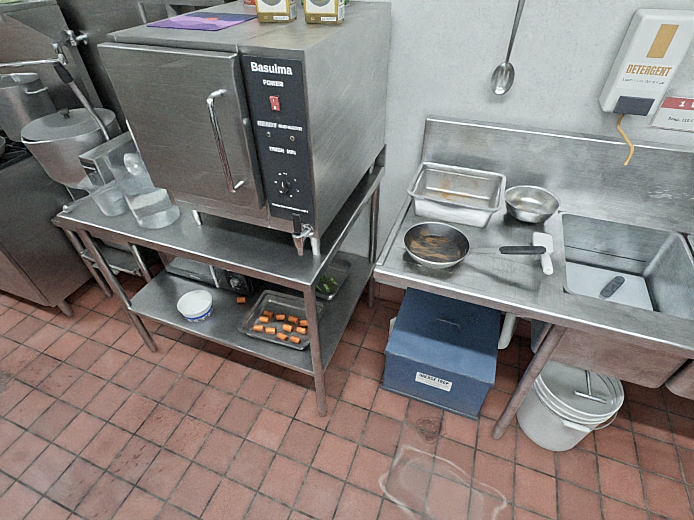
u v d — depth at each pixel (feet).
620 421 5.512
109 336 6.821
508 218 4.463
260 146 3.137
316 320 4.147
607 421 5.515
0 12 5.078
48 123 5.328
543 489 4.866
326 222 3.669
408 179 5.538
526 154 4.542
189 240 4.148
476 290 3.511
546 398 4.678
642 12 3.366
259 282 6.030
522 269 3.800
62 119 5.414
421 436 5.396
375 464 5.124
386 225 6.225
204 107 2.937
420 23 4.241
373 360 6.355
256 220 3.745
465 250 3.904
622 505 4.718
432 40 4.303
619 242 4.513
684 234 4.226
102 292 7.658
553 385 5.637
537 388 4.861
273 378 6.130
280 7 3.158
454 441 5.336
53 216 6.340
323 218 3.567
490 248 3.794
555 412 4.645
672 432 5.382
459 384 5.144
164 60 2.800
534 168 4.610
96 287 7.769
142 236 4.216
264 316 5.479
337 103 3.247
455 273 3.771
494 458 5.158
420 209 4.437
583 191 4.570
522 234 4.228
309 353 5.096
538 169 4.601
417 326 5.549
